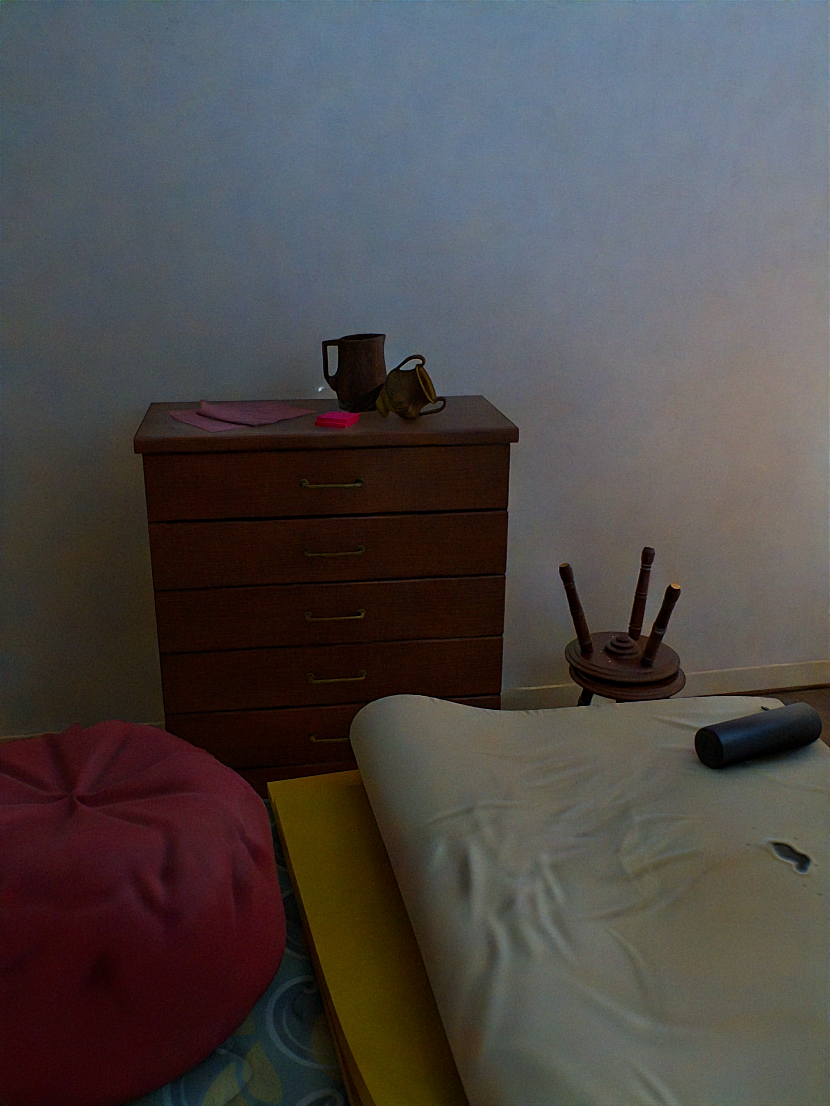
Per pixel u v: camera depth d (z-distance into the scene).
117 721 1.526
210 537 2.319
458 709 1.859
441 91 2.604
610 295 2.874
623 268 2.855
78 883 1.138
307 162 2.594
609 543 3.134
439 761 1.645
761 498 3.191
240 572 2.358
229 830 1.295
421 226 2.705
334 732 2.531
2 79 2.397
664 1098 1.047
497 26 2.580
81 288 2.583
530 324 2.854
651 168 2.779
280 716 2.495
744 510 3.193
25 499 2.729
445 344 2.823
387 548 2.389
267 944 1.312
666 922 1.350
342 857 1.627
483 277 2.783
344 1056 1.257
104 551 2.819
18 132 2.440
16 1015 1.135
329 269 2.693
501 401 2.911
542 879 1.393
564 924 1.304
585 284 2.848
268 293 2.681
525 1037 1.097
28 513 2.742
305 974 1.459
